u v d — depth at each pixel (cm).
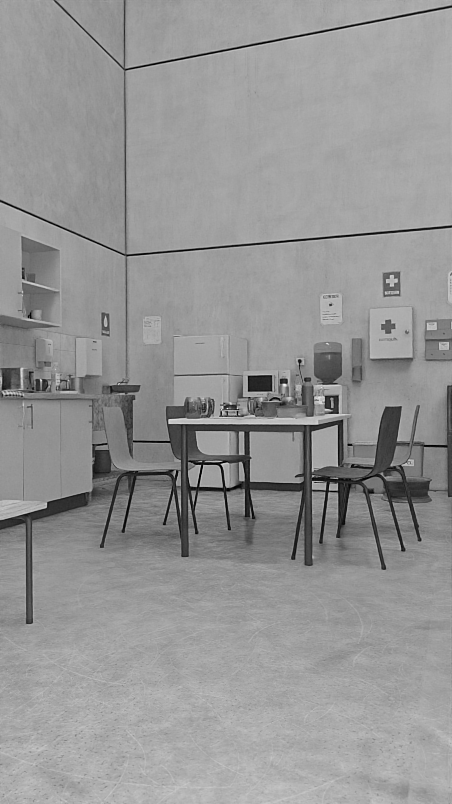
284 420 334.5
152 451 705.3
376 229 626.9
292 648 223.6
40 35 570.4
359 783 144.5
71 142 615.4
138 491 619.0
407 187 617.4
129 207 713.7
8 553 367.5
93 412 527.3
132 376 713.0
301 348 651.2
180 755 156.4
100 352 639.2
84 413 522.5
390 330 607.8
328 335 642.3
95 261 655.0
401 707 180.2
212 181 681.9
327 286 642.5
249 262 668.8
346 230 636.3
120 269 703.5
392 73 621.6
